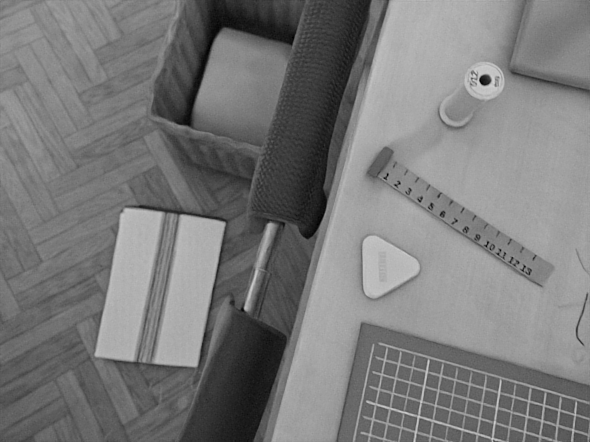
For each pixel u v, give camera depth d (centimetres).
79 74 132.7
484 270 37.1
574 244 37.6
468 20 40.2
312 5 49.4
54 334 122.1
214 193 128.8
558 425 35.2
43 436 118.5
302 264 126.6
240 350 43.2
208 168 129.8
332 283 36.6
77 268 124.7
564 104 39.3
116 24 135.2
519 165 38.5
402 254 36.6
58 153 129.2
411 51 39.7
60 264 124.7
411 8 40.2
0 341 121.5
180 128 103.4
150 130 130.9
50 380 120.4
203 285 124.0
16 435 118.4
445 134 38.7
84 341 122.0
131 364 121.5
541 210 37.9
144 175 129.0
